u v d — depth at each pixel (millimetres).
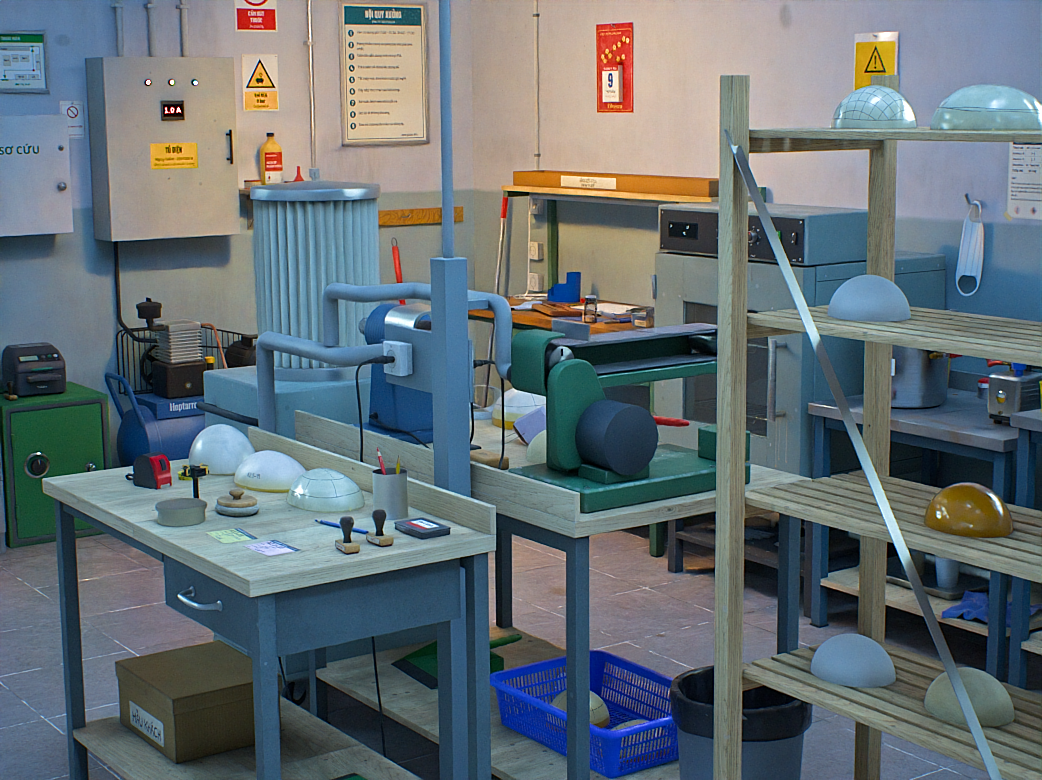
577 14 7204
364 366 4769
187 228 6977
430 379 3914
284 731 4146
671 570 6090
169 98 6860
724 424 3273
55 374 6614
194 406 6901
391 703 4331
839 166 6069
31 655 5241
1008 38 5416
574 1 7211
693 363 3926
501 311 3810
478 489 3819
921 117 5740
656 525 6264
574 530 3538
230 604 3357
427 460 3985
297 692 4757
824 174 6133
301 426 4485
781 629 3972
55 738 4552
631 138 6998
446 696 3885
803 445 5405
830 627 5441
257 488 3928
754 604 5696
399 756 4406
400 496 3654
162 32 7006
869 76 5899
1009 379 4880
